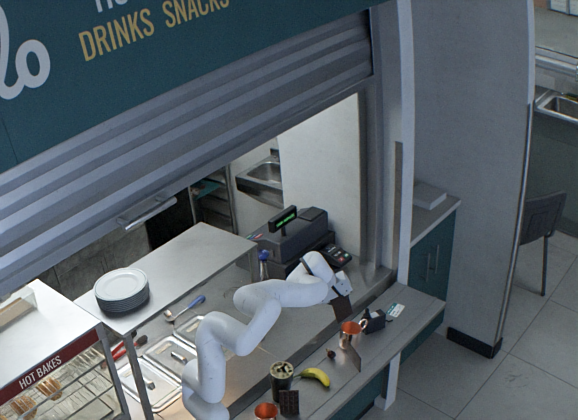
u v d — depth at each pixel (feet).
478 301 9.511
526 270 11.273
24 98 3.841
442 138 8.441
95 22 3.865
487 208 8.402
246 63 5.300
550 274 10.952
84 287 11.859
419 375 10.131
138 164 5.045
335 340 7.527
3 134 3.874
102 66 4.051
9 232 4.633
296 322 7.732
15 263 4.787
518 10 6.042
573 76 10.550
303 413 6.781
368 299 7.958
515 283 11.092
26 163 4.534
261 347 7.560
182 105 5.090
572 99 10.657
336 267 8.342
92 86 4.080
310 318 7.714
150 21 4.092
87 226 5.029
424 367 10.231
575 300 10.180
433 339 10.669
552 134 10.626
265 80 5.481
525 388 9.135
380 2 5.385
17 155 4.000
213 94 5.217
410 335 7.200
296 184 8.725
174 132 5.128
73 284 11.671
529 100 6.797
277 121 5.771
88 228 5.033
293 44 5.521
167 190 5.277
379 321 7.341
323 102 5.959
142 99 4.359
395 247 7.740
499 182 7.955
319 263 5.772
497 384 9.411
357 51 6.018
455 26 7.090
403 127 6.598
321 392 6.940
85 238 5.000
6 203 4.546
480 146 7.914
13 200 4.567
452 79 7.677
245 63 5.294
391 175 7.141
